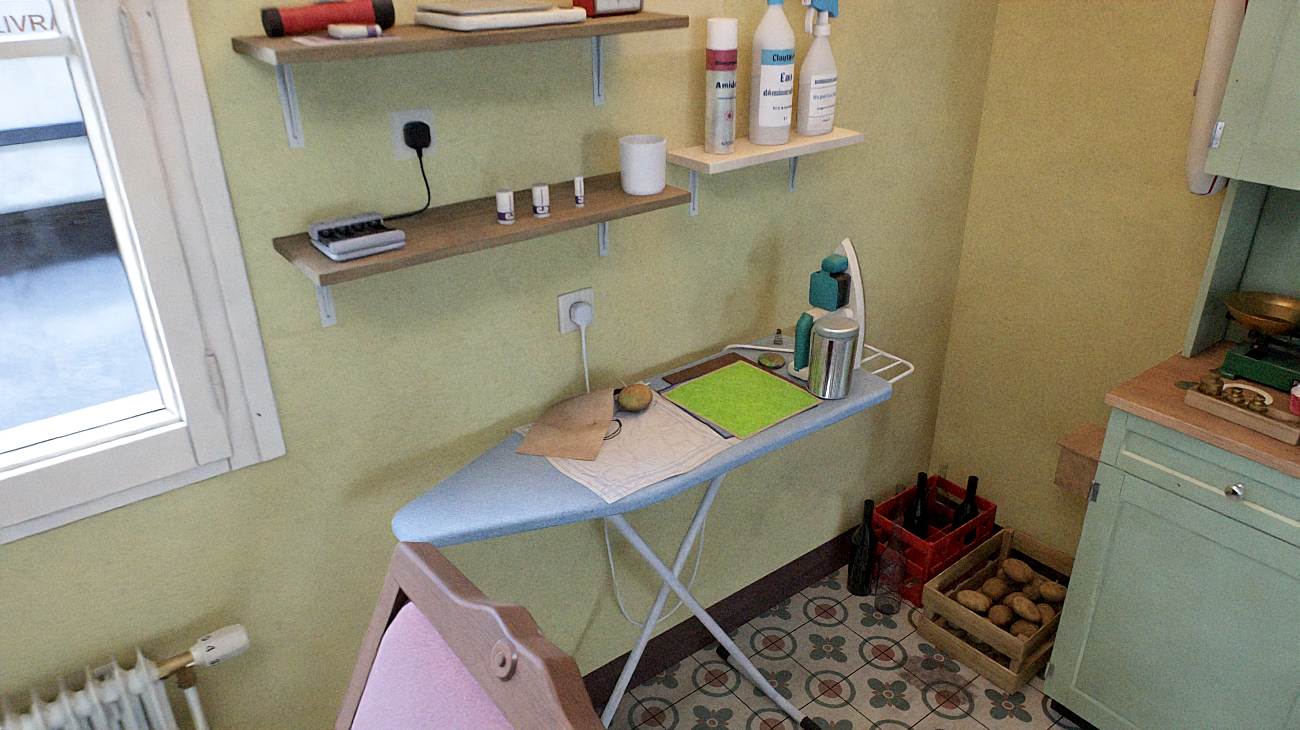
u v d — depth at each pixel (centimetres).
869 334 233.3
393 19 125.5
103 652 138.9
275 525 149.2
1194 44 187.0
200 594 145.3
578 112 157.2
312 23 119.8
